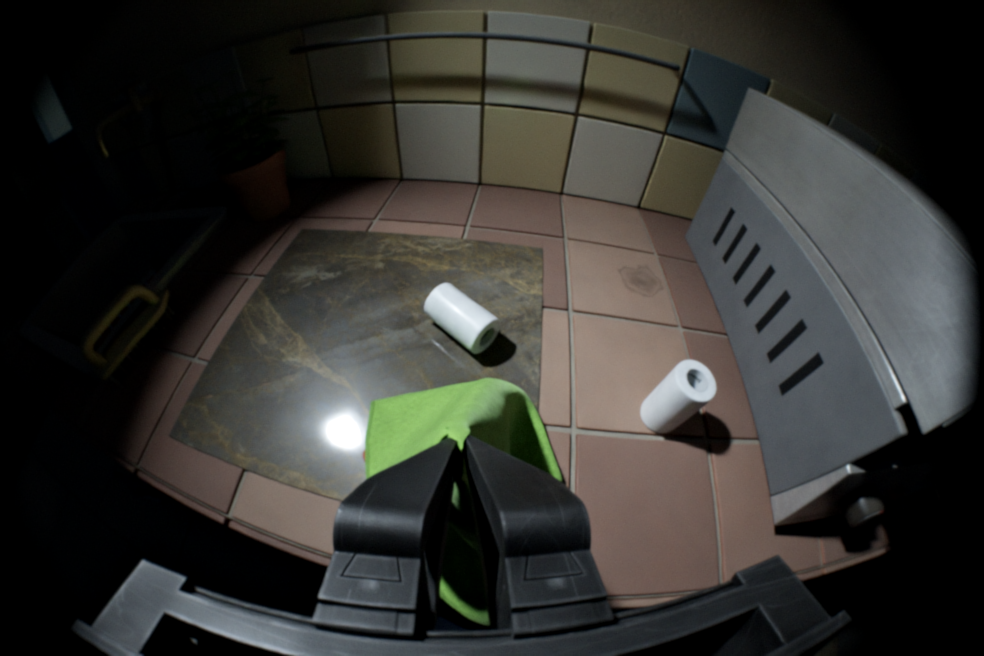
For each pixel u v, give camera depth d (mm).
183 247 466
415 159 562
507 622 52
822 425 188
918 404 101
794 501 197
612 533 242
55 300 417
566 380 338
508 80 429
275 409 304
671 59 347
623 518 250
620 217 541
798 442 211
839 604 602
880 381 137
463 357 351
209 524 897
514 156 533
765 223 284
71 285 458
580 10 331
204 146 548
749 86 336
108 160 564
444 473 94
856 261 164
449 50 400
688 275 452
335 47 399
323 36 383
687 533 236
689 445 290
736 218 340
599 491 266
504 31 368
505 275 431
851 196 163
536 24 353
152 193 655
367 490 72
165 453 261
